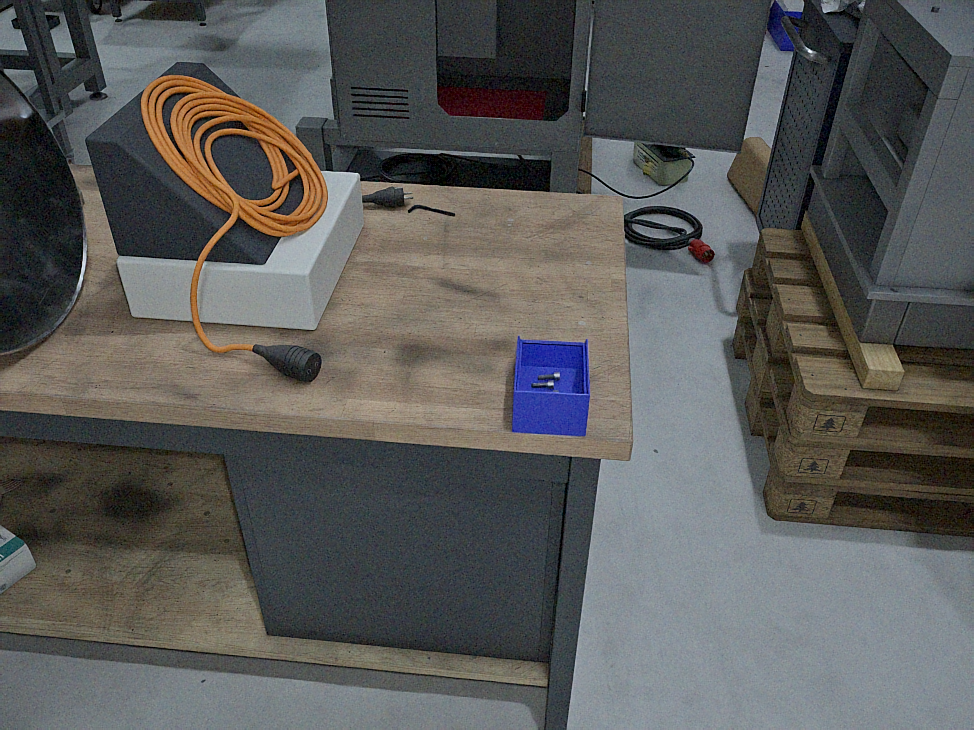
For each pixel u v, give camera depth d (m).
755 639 1.952
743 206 3.652
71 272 1.432
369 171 3.566
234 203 1.288
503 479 1.369
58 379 1.269
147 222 1.293
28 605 1.750
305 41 5.344
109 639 1.703
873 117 2.320
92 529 1.912
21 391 1.246
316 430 1.228
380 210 1.705
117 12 5.569
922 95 2.272
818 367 2.054
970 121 1.719
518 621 1.589
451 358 1.323
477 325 1.394
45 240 1.416
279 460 1.395
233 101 1.450
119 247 1.325
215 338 1.356
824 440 2.053
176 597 1.770
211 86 1.445
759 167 3.587
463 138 3.013
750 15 2.604
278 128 1.491
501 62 3.569
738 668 1.893
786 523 2.232
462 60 3.580
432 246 1.595
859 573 2.106
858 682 1.870
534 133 2.975
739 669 1.891
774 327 2.326
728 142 2.849
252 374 1.284
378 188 1.782
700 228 3.421
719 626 1.979
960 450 2.024
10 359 1.305
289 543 1.520
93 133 1.233
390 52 2.856
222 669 1.873
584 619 1.989
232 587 1.792
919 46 1.805
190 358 1.314
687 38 2.687
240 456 1.399
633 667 1.891
